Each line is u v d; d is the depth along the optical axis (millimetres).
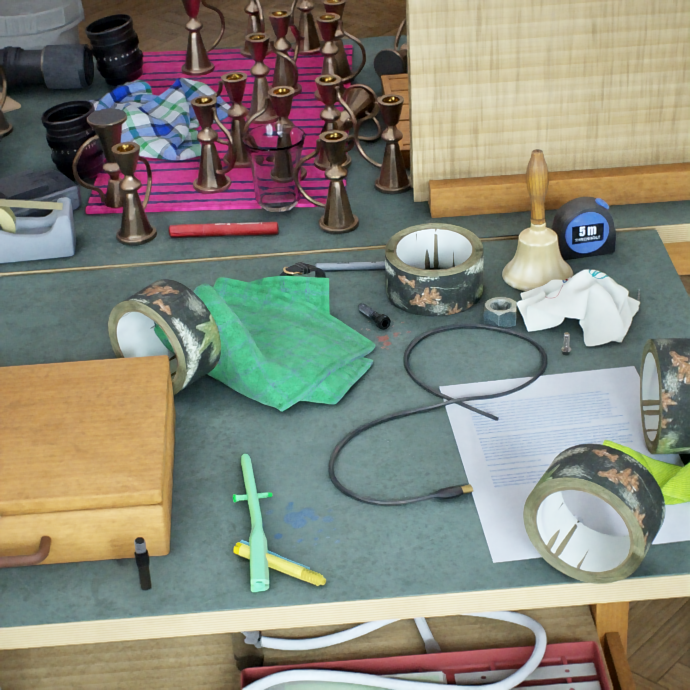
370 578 1487
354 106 2308
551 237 1905
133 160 2012
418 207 2109
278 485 1614
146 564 1472
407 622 2276
